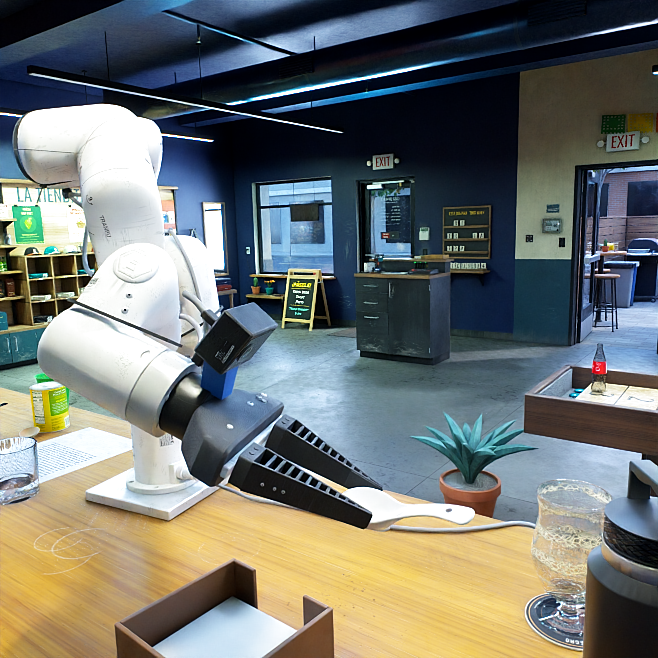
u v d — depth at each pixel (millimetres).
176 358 538
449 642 653
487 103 7481
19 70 6669
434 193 8073
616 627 413
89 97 7912
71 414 1512
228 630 603
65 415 1402
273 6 4948
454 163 7847
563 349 7174
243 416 524
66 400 1409
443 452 2979
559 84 6967
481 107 7532
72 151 701
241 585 659
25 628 696
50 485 1089
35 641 673
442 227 8081
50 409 1372
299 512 960
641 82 6489
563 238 7196
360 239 8932
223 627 608
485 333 7956
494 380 5859
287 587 761
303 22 5356
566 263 7225
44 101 7434
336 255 9155
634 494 454
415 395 5421
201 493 1008
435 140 7951
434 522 916
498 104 7405
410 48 5039
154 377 517
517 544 848
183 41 5802
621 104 6631
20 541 893
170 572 802
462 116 7690
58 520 956
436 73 6664
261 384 5948
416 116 8055
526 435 4335
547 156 7164
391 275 6561
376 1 4900
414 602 724
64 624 701
